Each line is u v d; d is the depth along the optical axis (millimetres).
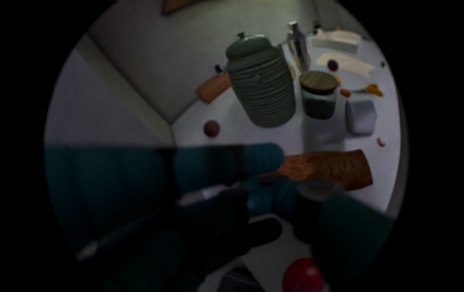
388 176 77
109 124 277
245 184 127
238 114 436
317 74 210
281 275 122
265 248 171
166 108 680
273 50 170
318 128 245
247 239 84
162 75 556
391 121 92
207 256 63
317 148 223
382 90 124
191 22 427
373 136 133
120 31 241
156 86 572
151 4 225
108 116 263
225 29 542
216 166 67
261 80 197
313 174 148
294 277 80
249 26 580
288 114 271
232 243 77
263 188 94
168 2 216
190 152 62
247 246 84
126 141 345
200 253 64
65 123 137
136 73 459
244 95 252
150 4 222
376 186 95
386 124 106
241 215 81
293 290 63
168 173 51
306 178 153
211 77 650
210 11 415
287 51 628
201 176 62
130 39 314
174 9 311
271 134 314
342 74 270
